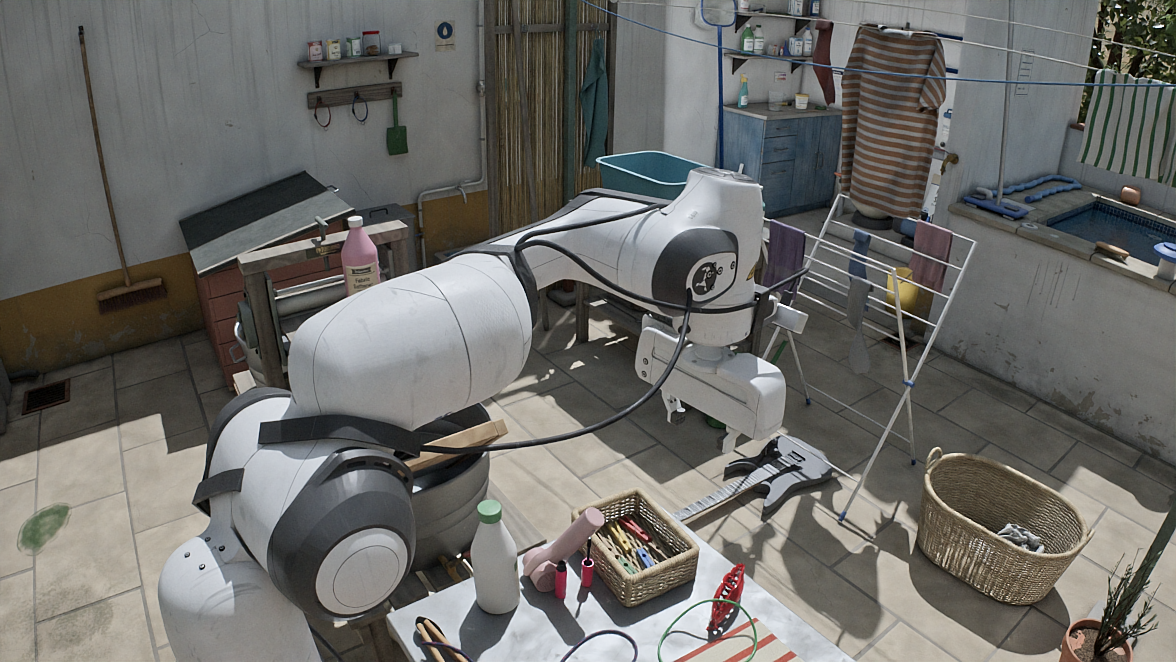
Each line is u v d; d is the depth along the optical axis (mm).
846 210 5976
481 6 3939
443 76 4025
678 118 5274
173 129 3193
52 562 2054
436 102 4067
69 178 2937
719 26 4925
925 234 2509
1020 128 3737
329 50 3420
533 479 2693
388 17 3671
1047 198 3788
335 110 3708
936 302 3696
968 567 2187
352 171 3916
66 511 2289
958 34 4678
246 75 3324
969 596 2169
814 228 5531
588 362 3510
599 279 592
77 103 2831
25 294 2977
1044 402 3286
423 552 1599
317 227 3000
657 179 3518
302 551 402
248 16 3203
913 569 2293
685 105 5265
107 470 2539
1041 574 2009
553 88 3616
